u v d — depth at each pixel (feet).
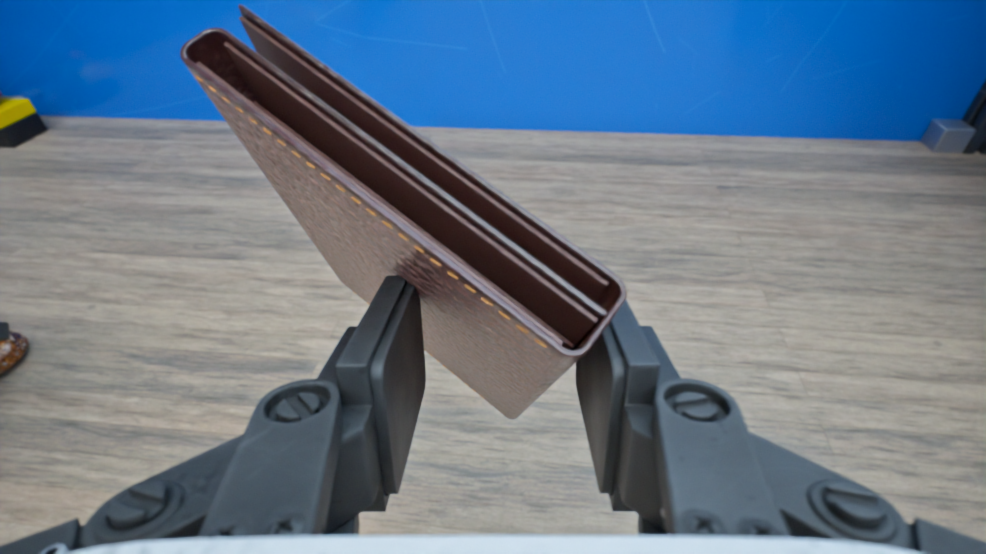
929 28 2.122
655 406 0.243
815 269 1.707
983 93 2.232
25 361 1.449
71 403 1.333
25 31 2.552
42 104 2.820
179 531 0.199
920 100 2.313
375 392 0.270
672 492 0.191
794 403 1.296
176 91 2.681
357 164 0.323
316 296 1.644
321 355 1.448
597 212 2.001
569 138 2.526
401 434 0.314
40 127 2.664
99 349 1.480
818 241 1.829
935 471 1.149
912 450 1.189
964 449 1.189
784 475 0.222
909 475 1.142
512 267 0.282
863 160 2.297
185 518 0.202
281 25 2.398
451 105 2.569
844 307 1.564
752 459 0.207
